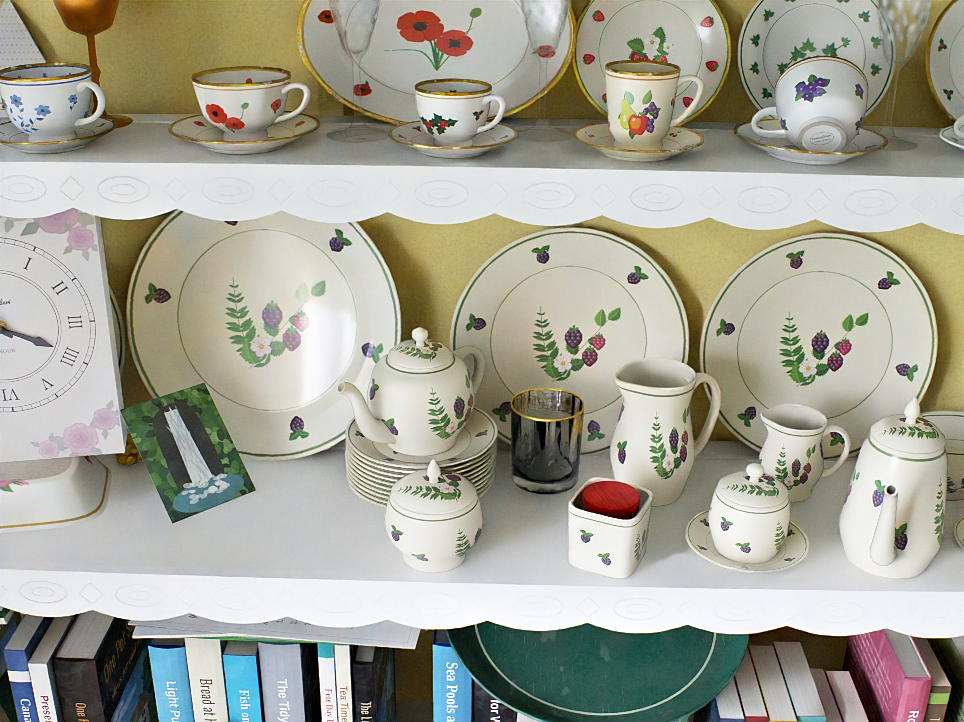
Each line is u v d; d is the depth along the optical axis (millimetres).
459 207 1022
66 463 1180
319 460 1292
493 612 1089
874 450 1065
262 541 1140
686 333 1270
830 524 1178
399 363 1155
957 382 1320
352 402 1135
